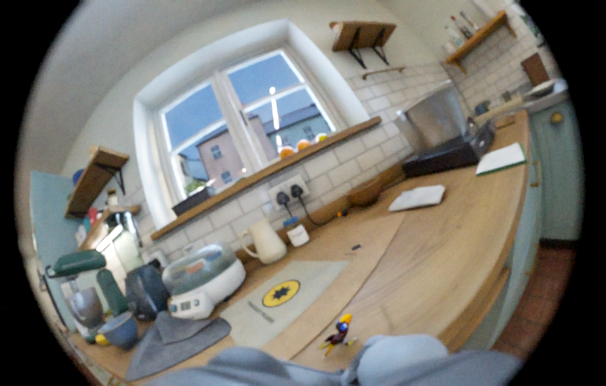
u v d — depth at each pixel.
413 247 0.204
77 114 0.409
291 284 0.293
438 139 0.386
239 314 0.242
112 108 0.620
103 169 0.484
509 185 0.118
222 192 0.626
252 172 0.910
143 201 0.618
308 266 0.341
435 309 0.090
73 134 0.470
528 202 0.133
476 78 0.614
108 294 0.280
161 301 0.340
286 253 0.510
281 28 0.847
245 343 0.156
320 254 0.377
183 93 0.910
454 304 0.079
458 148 0.302
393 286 0.159
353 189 0.635
